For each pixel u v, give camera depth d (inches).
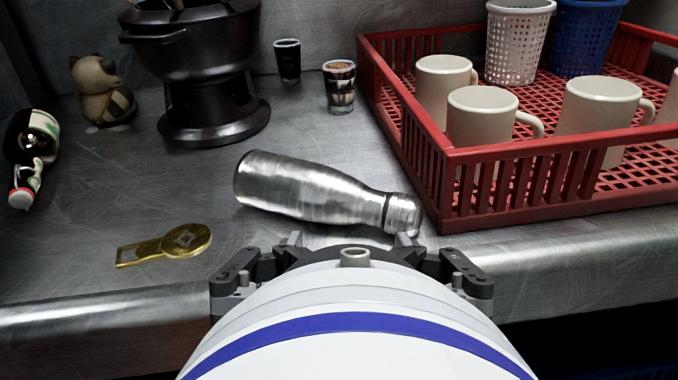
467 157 15.99
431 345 2.83
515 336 32.69
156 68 23.89
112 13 33.39
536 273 13.70
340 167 23.30
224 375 2.75
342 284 3.77
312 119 28.92
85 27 33.69
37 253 18.55
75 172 24.61
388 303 3.41
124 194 22.27
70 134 29.28
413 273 4.70
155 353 13.54
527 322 33.56
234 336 3.36
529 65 29.09
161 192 22.22
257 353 2.86
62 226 20.16
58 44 34.11
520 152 16.20
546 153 16.40
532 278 13.77
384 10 35.74
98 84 28.55
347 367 2.47
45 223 20.45
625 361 30.20
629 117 19.12
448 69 22.92
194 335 13.30
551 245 13.96
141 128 29.41
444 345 2.87
